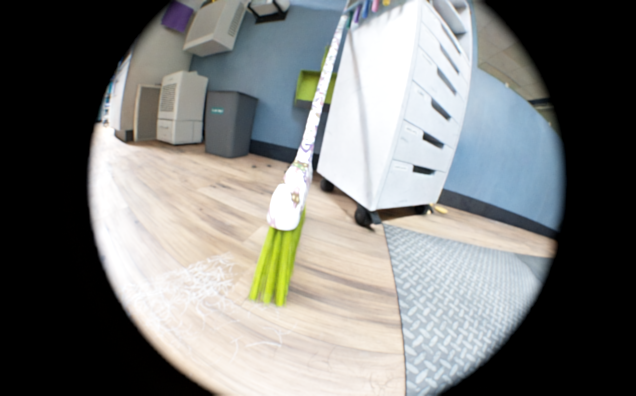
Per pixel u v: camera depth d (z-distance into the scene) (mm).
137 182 301
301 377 90
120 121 521
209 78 932
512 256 324
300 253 275
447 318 158
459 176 752
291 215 197
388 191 378
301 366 102
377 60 349
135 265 120
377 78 353
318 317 166
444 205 804
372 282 238
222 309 139
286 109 876
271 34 764
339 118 506
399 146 338
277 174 694
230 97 659
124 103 503
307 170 280
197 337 93
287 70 813
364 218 402
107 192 192
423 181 450
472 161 712
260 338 122
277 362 101
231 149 760
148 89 650
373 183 365
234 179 527
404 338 140
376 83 357
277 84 847
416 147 371
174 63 780
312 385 83
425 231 456
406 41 265
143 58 487
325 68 373
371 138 375
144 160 455
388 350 127
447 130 426
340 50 724
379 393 73
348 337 144
